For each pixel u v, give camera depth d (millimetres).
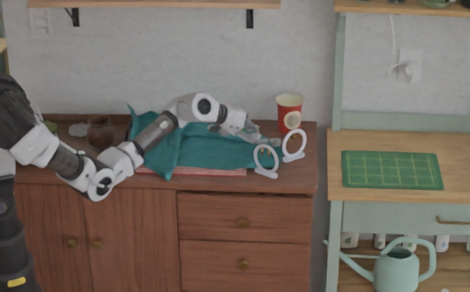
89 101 2881
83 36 2766
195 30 2727
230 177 2523
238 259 2619
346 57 2731
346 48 2716
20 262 2242
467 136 2773
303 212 2518
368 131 2808
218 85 2815
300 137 2588
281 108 2708
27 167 2583
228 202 2521
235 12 2687
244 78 2796
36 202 2578
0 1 4375
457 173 2568
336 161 2639
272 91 2811
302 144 2693
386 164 2613
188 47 2758
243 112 2419
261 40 2727
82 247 2646
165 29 2733
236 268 2637
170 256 2634
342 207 2585
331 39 2706
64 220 2602
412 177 2544
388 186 2501
